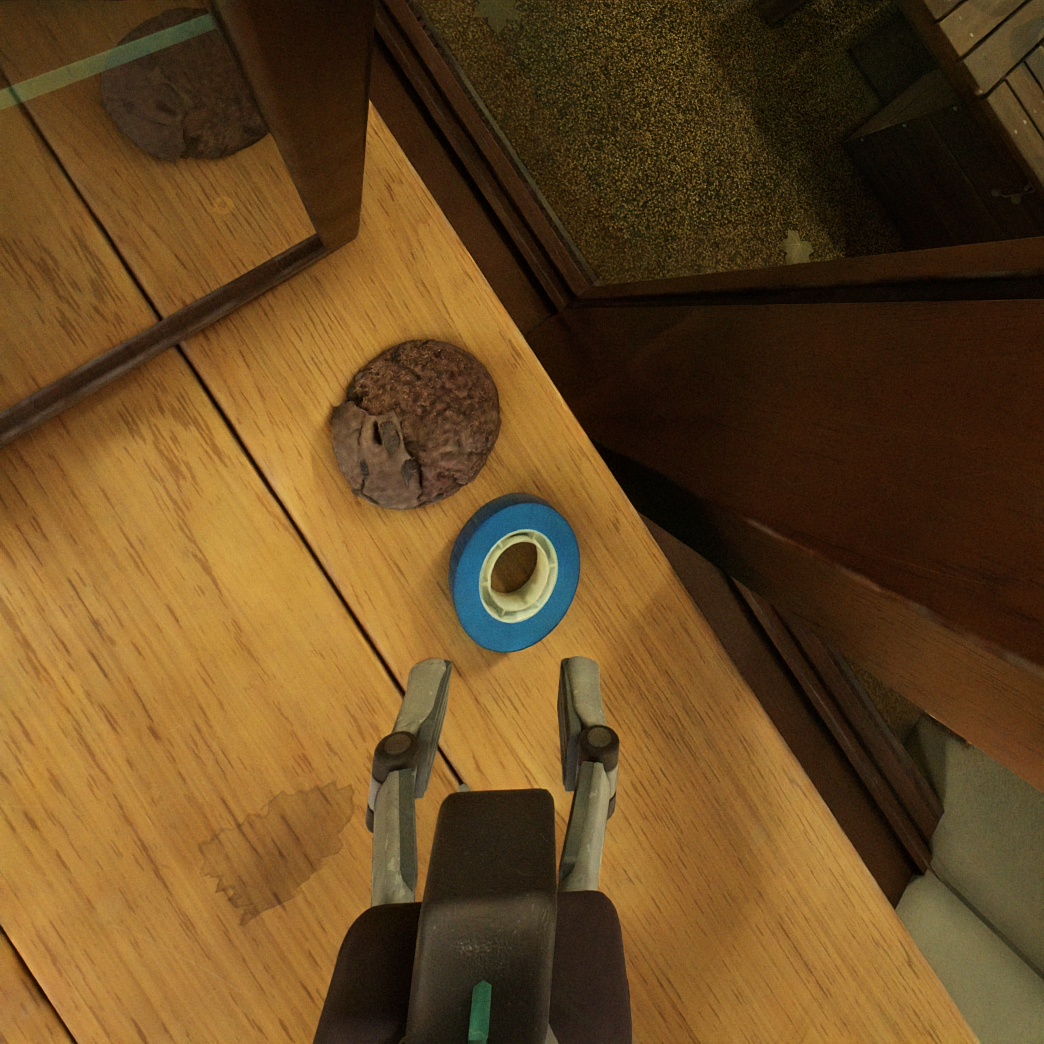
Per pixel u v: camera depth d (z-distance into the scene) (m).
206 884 0.233
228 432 0.270
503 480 0.308
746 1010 0.291
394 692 0.270
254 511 0.266
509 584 0.297
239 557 0.260
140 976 0.221
